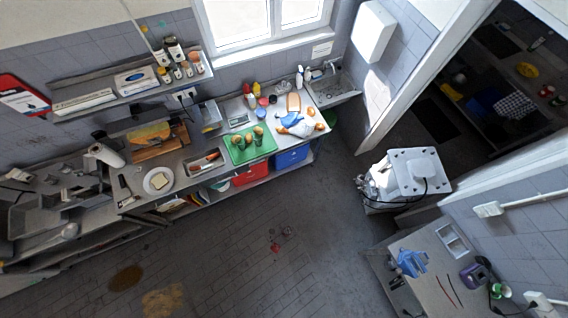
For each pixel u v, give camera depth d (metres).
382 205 2.204
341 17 1.875
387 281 2.104
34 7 1.051
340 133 3.023
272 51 1.844
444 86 3.165
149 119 1.556
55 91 1.365
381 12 1.598
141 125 1.541
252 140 1.899
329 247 2.430
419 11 1.405
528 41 2.596
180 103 1.922
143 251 2.335
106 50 1.333
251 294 2.219
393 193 1.988
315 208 2.598
